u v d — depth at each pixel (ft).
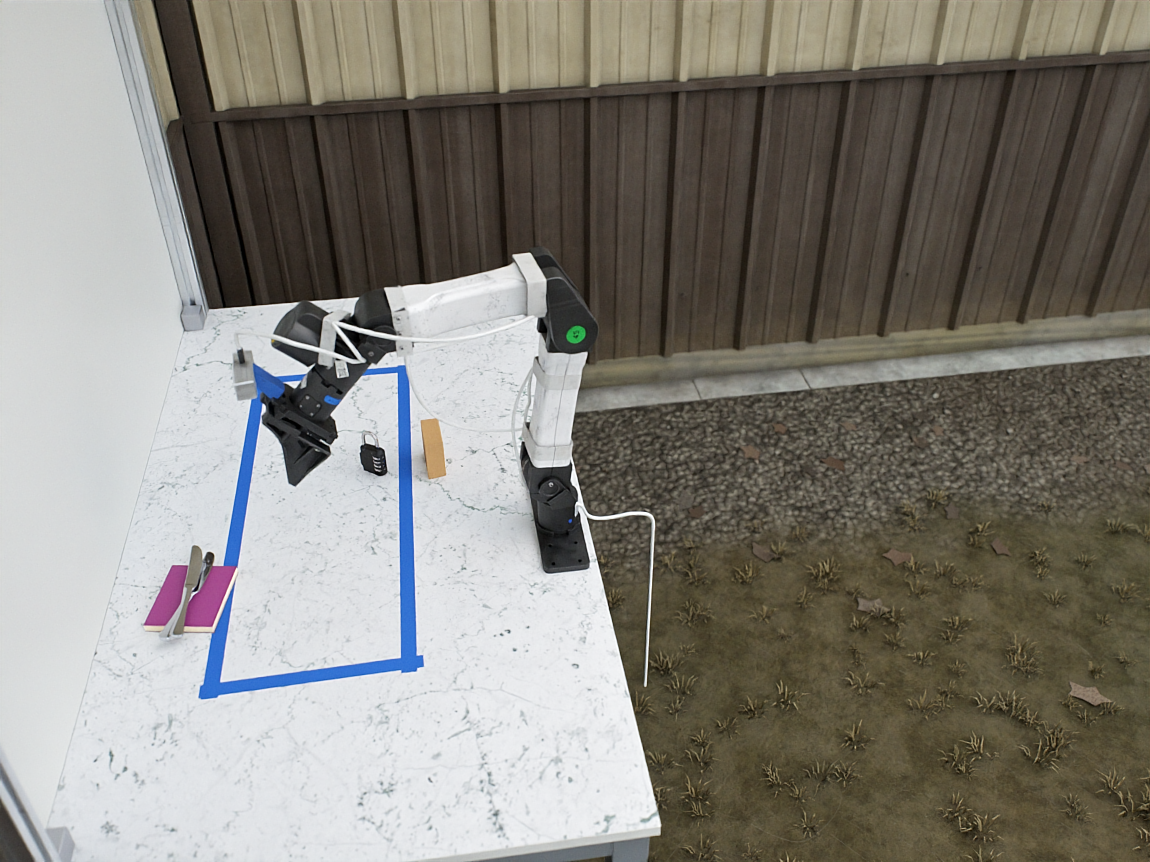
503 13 8.299
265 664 4.725
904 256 10.192
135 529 5.454
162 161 6.466
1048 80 9.401
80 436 4.866
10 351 4.168
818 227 9.920
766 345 10.627
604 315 10.127
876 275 10.335
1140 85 9.557
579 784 4.213
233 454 5.947
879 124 9.401
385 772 4.268
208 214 8.866
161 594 5.022
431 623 4.910
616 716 4.476
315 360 4.400
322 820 4.098
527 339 6.886
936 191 9.876
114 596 5.072
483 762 4.301
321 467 5.845
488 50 8.501
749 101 9.090
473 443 6.004
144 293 6.158
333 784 4.226
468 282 4.475
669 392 10.540
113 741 4.403
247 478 5.774
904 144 9.553
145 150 6.412
